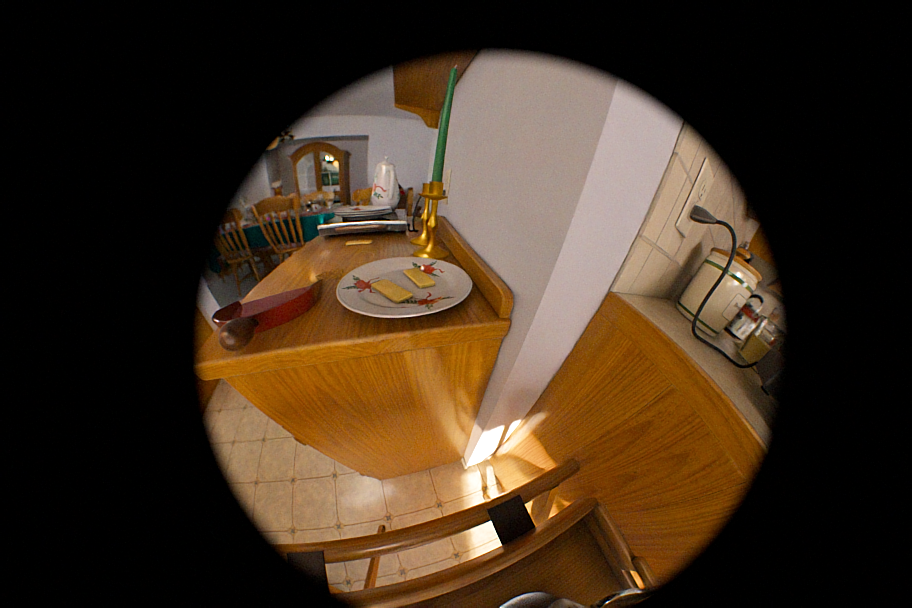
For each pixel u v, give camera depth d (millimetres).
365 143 2287
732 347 280
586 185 119
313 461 604
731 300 198
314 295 193
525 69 111
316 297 200
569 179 129
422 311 198
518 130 164
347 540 127
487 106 206
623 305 218
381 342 188
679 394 159
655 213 154
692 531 113
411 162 2659
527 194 184
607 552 140
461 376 313
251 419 586
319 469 591
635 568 102
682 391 156
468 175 327
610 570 128
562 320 244
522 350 256
